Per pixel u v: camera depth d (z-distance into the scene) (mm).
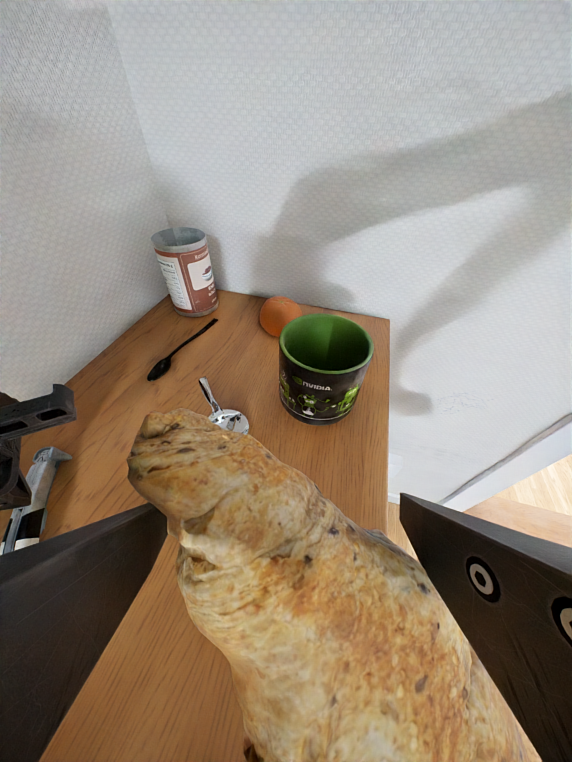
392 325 478
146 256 420
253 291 504
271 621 59
